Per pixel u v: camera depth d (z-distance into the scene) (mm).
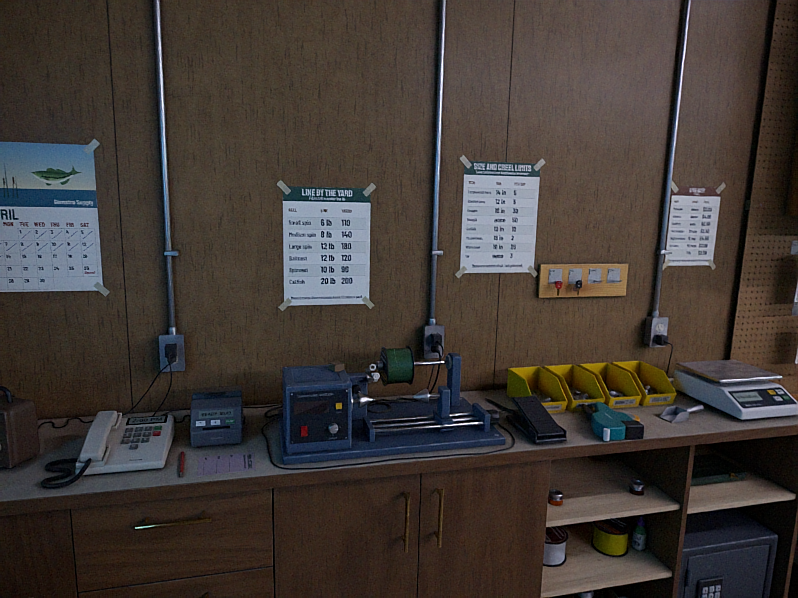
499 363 2053
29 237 1609
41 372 1680
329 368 1578
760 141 2133
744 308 2253
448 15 1790
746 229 2192
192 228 1713
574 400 1889
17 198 1584
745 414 1790
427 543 1556
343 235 1830
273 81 1697
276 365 1851
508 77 1874
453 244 1929
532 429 1669
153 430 1512
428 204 1882
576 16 1895
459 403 1850
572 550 1940
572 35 1903
